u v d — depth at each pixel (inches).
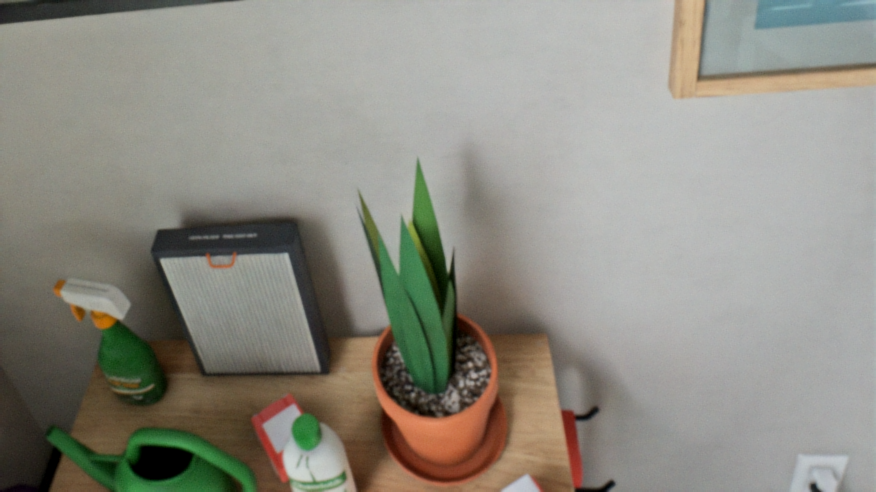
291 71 35.77
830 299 40.13
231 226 39.33
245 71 36.05
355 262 42.39
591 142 36.19
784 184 36.35
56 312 47.70
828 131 34.47
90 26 35.57
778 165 35.78
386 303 32.77
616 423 47.89
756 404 45.44
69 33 35.92
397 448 38.76
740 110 34.35
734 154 35.70
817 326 41.33
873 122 33.96
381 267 30.95
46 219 43.12
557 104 35.21
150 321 47.20
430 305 31.62
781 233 38.02
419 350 33.89
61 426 54.94
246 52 35.45
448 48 34.18
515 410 39.50
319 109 36.82
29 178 41.47
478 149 37.13
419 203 34.12
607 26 32.74
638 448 49.08
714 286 40.50
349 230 41.08
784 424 46.19
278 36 34.78
